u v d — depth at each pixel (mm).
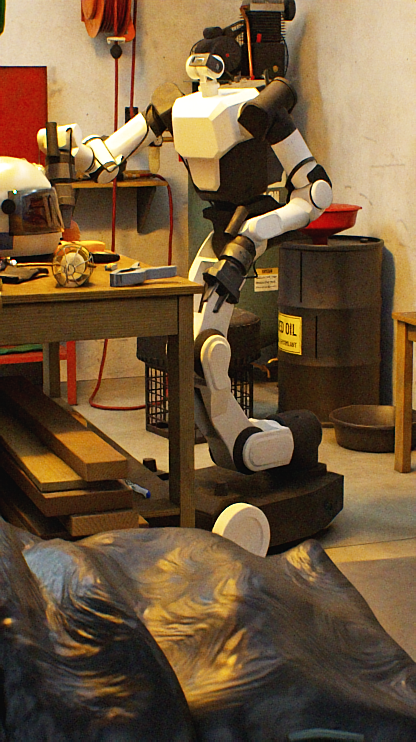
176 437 3409
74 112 6890
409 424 5322
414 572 1195
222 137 4164
